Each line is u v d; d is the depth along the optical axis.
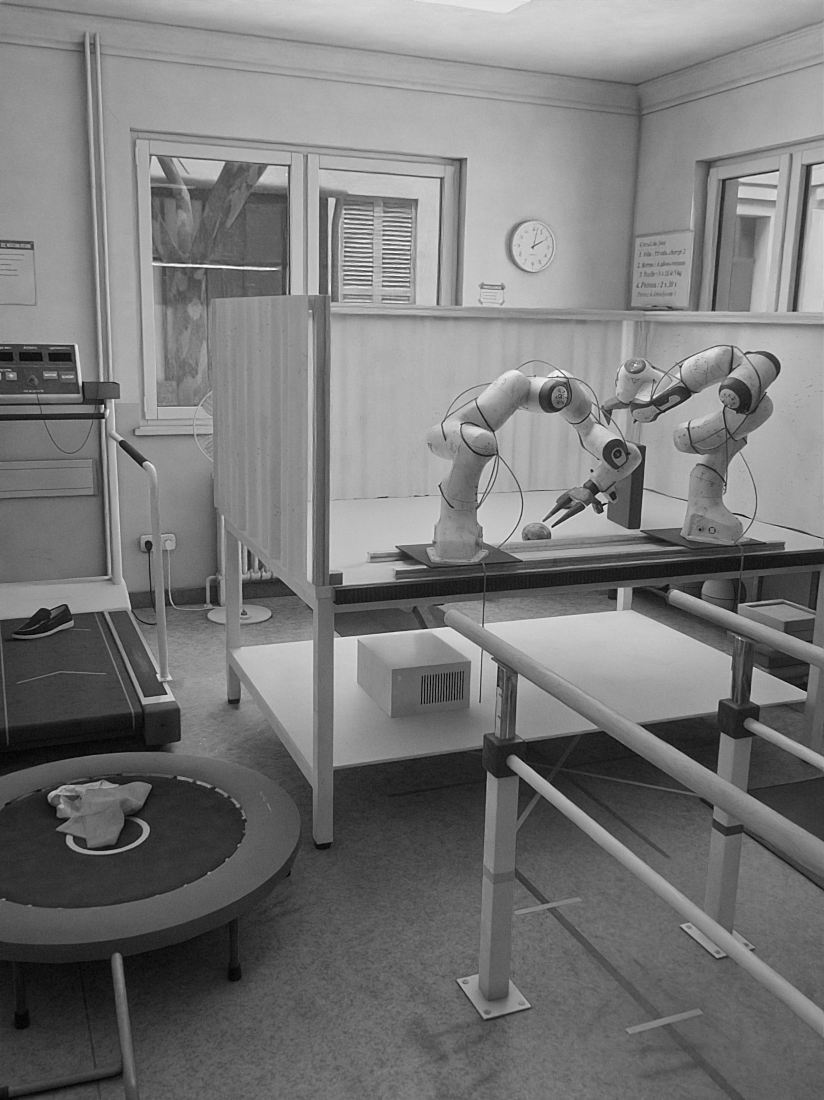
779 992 1.464
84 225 4.958
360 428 4.176
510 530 3.654
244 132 5.152
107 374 5.141
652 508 4.159
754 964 1.516
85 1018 2.274
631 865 1.795
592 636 4.341
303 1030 2.252
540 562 3.092
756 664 4.302
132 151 5.059
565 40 4.920
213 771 3.000
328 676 2.907
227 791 2.895
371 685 3.569
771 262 5.165
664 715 3.481
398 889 2.818
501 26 4.712
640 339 4.520
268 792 2.874
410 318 4.145
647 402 3.329
